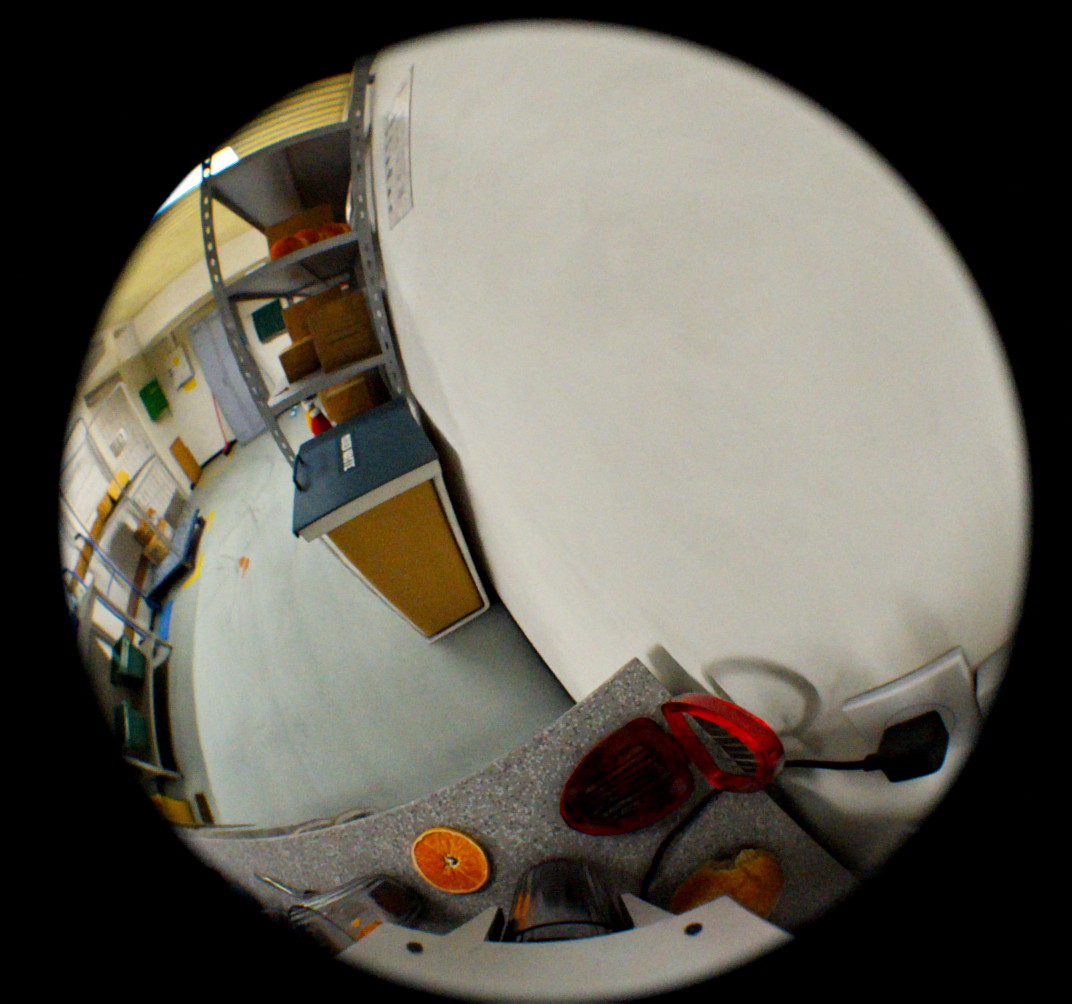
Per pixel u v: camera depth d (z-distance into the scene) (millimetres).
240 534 1358
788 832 77
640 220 80
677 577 181
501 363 249
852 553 71
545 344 184
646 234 83
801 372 67
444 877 85
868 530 63
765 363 78
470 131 86
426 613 924
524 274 159
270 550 1291
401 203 238
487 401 319
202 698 558
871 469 56
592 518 244
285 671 849
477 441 422
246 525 1417
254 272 262
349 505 480
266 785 438
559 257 128
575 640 474
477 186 130
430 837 110
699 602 171
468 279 219
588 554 281
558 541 331
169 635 676
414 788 648
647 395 137
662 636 228
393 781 651
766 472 99
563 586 391
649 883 79
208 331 1126
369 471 519
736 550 130
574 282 132
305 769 577
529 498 347
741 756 181
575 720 186
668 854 99
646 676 207
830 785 78
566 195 94
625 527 209
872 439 52
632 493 185
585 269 121
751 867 54
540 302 164
